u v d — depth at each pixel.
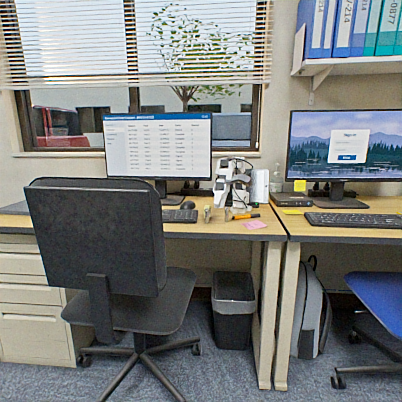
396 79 1.412
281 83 1.471
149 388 1.229
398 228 1.018
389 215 1.111
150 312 1.013
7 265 1.223
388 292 1.114
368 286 1.168
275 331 1.570
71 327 1.288
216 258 1.664
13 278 1.238
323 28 1.122
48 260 0.883
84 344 1.415
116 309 1.031
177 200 1.426
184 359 1.384
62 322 1.275
